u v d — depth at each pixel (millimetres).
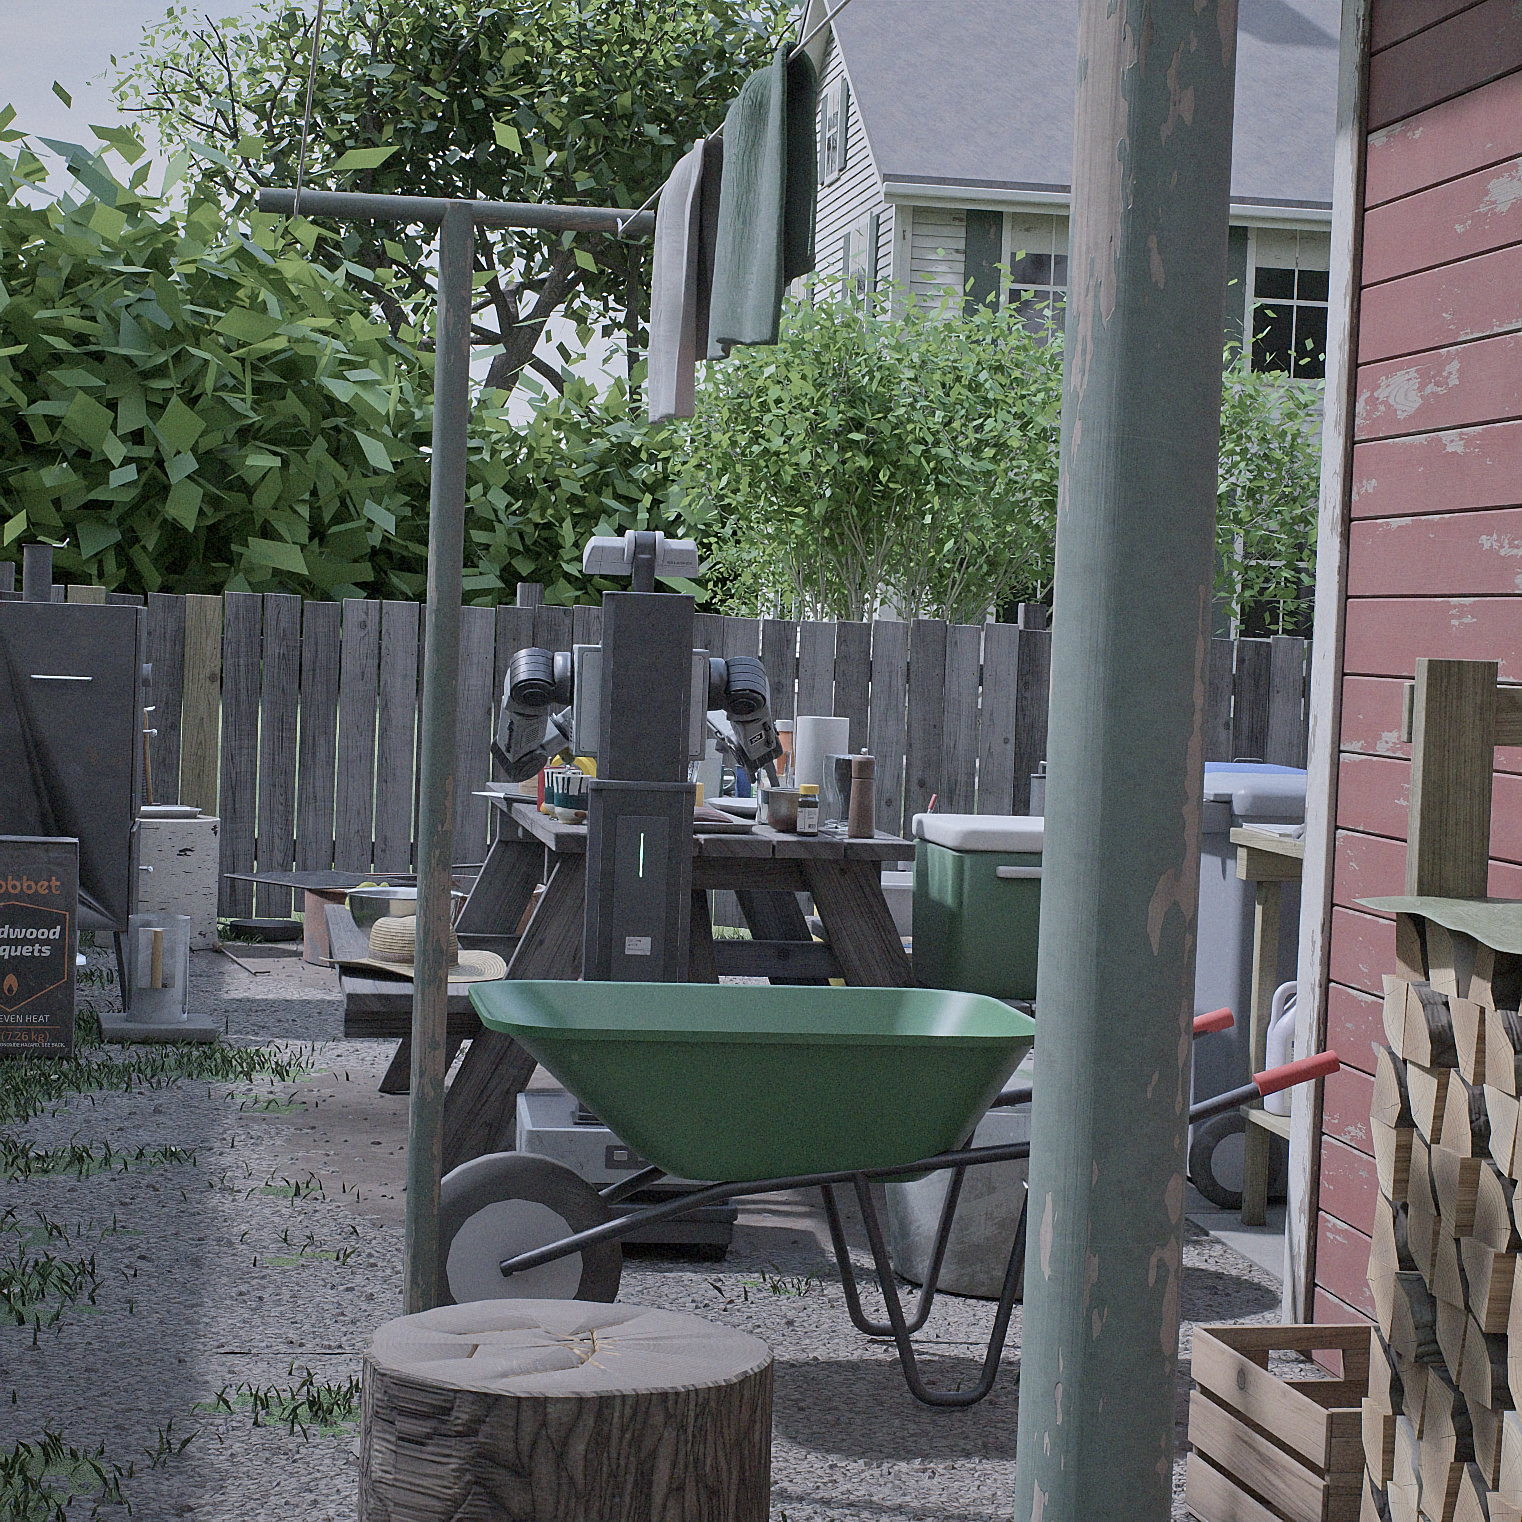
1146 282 917
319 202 4226
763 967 7701
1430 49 4755
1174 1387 948
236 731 11266
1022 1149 4712
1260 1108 6239
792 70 2974
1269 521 13524
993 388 13578
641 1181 4966
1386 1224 3559
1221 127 924
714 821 6305
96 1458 4241
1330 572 5078
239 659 11256
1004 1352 5086
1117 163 919
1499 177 4473
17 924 7889
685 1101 4604
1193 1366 4178
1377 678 4903
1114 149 919
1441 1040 3411
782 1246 5906
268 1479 4178
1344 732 5035
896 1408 4697
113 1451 4287
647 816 5711
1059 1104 934
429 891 4289
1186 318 919
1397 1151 3508
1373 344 4960
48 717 8726
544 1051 4574
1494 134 4496
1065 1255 933
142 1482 4137
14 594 11116
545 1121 5738
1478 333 4533
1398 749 4797
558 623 11436
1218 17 920
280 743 11292
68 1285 5251
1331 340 5108
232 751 11267
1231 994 6447
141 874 10502
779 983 7748
